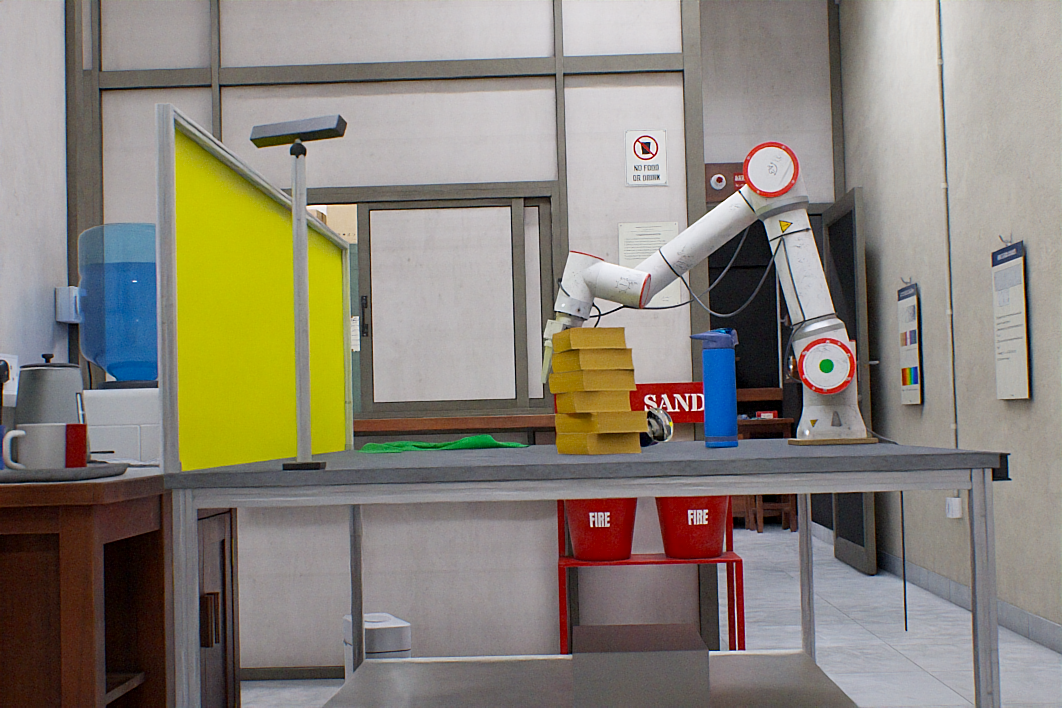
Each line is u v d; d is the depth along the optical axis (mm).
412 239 5352
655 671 3025
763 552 9717
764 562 9054
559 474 2353
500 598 5299
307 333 2410
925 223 7274
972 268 6455
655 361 5321
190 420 2546
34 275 3638
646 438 3519
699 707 3019
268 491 2376
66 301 3780
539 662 4087
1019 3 5688
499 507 5313
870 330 8668
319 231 3872
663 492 2357
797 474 2352
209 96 5405
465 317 5335
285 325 3412
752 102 9376
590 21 5381
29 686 2447
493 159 5368
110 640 2827
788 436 11711
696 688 3021
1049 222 5410
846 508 8837
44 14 3757
